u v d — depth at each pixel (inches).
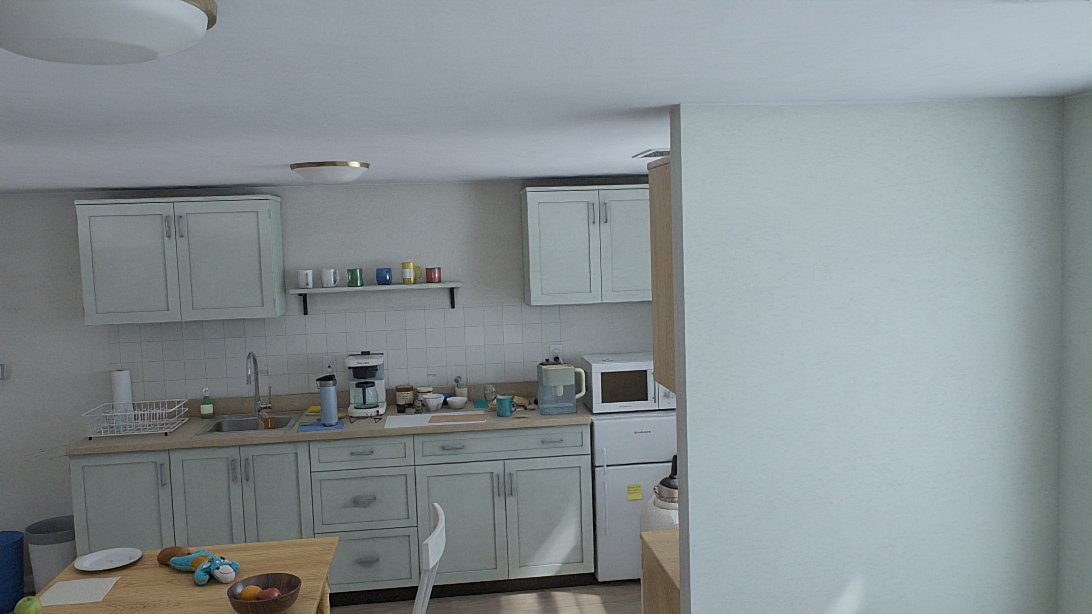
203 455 163.61
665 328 92.17
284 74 61.40
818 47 58.39
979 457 88.89
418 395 187.45
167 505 163.51
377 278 184.11
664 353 93.04
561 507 173.11
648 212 181.82
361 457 167.56
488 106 80.06
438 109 80.87
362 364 177.01
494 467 170.56
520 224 191.62
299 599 104.00
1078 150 85.38
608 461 173.95
